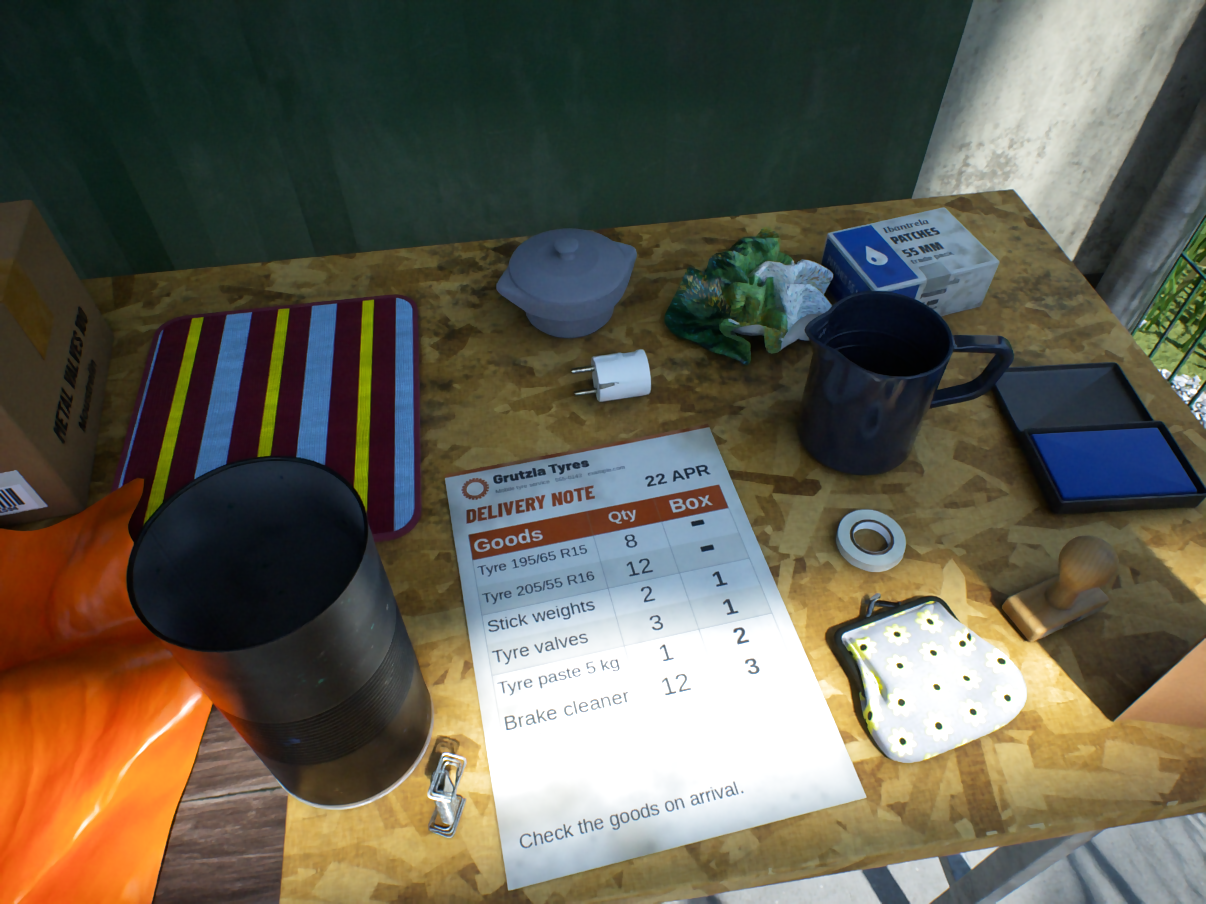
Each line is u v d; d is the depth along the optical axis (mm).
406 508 626
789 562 598
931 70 901
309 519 441
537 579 590
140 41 769
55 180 865
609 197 972
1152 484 621
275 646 348
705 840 481
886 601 567
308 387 706
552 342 743
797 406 692
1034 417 678
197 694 529
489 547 607
